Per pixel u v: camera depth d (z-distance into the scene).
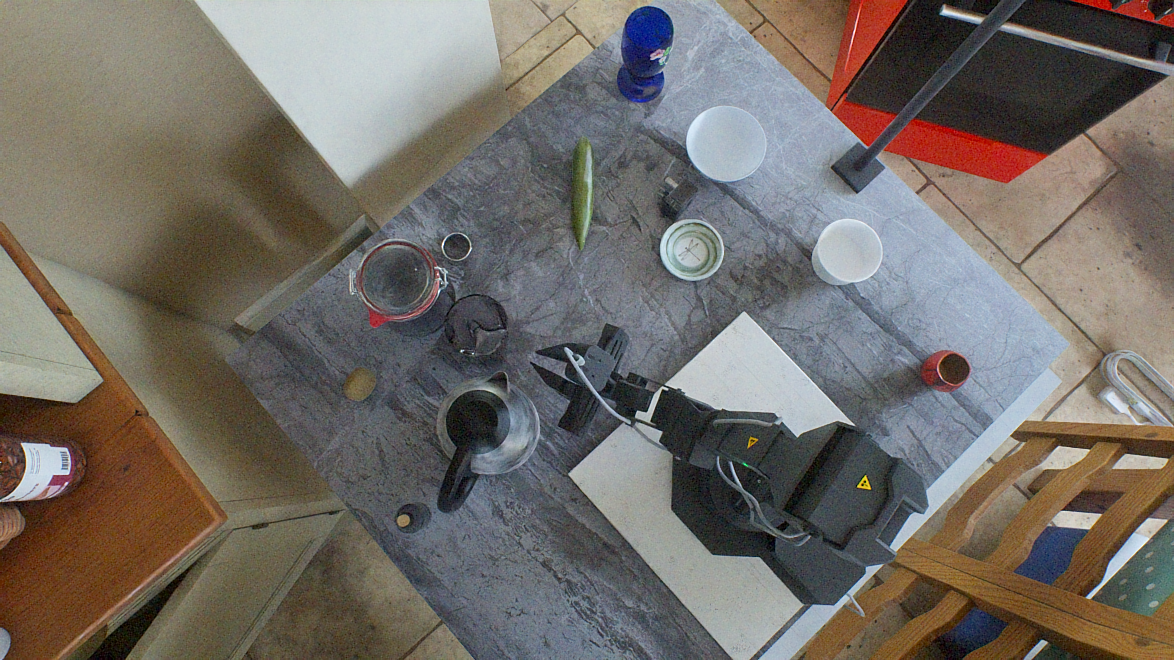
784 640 1.055
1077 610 1.102
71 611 0.908
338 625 1.761
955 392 1.115
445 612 1.058
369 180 1.252
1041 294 1.907
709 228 1.136
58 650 0.900
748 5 2.049
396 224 1.159
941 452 1.099
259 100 1.218
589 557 1.071
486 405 0.904
